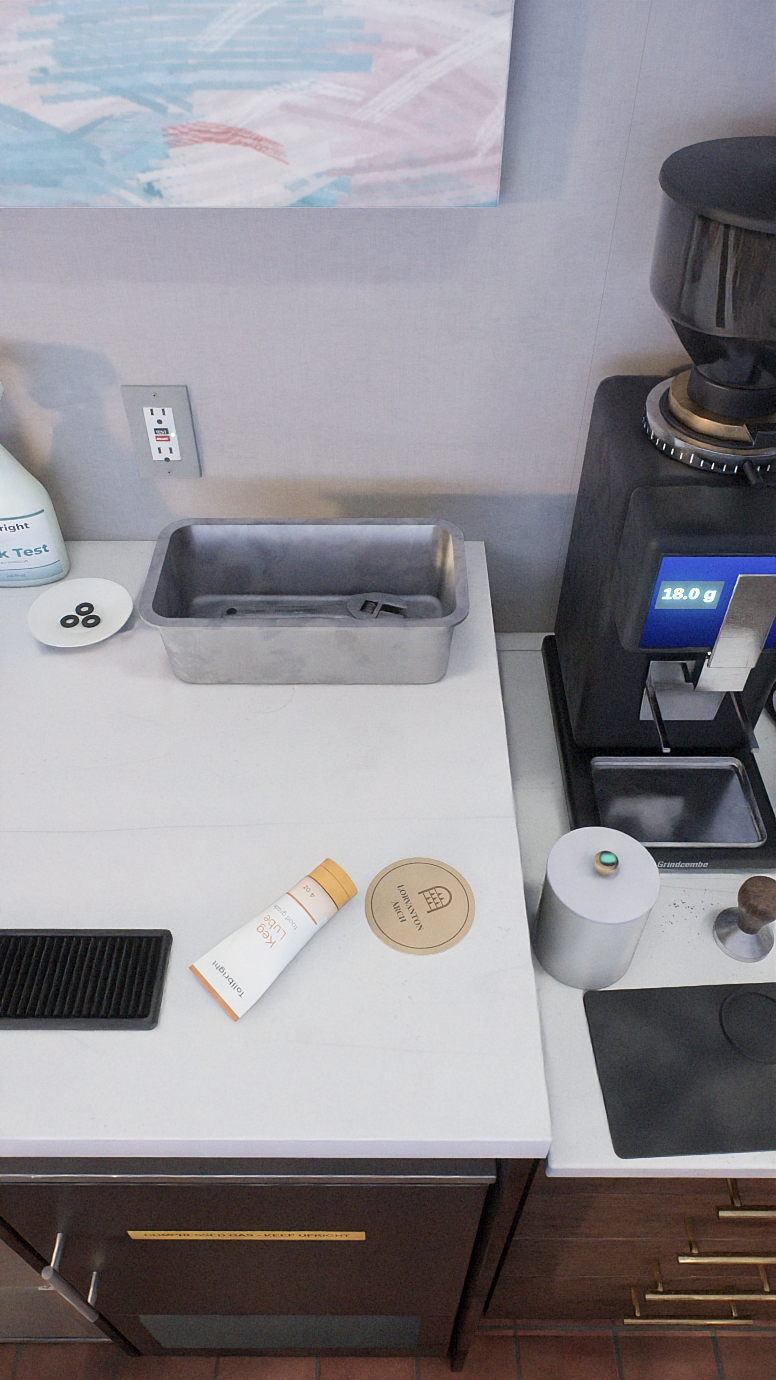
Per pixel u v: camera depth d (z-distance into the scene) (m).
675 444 0.815
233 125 0.787
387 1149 0.681
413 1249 0.992
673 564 0.758
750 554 0.751
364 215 0.880
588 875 0.839
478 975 0.753
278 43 0.746
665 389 0.871
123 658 1.008
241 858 0.831
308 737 0.930
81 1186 0.841
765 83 0.802
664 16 0.768
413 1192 0.850
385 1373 1.442
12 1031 0.721
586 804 1.009
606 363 0.986
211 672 0.963
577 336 0.965
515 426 1.039
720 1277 1.214
